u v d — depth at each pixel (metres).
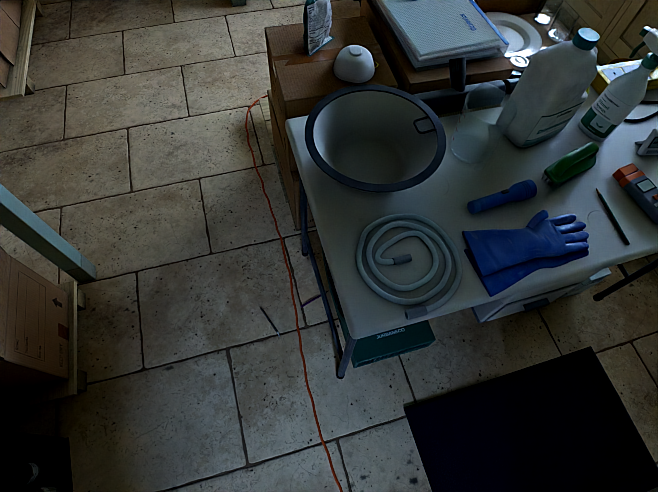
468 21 1.148
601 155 1.006
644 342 1.541
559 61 0.828
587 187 0.955
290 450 1.321
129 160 1.862
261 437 1.336
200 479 1.272
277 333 1.500
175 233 1.688
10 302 1.116
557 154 1.001
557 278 0.842
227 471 1.286
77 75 2.119
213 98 2.070
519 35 1.429
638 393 1.448
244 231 1.705
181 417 1.355
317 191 0.918
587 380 1.455
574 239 0.869
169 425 1.341
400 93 0.932
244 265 1.630
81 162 1.845
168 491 1.251
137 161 1.860
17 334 1.112
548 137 1.011
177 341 1.475
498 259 0.835
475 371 1.466
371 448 1.334
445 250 0.845
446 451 1.331
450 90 1.010
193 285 1.581
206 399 1.385
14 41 2.062
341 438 1.345
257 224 1.724
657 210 0.899
